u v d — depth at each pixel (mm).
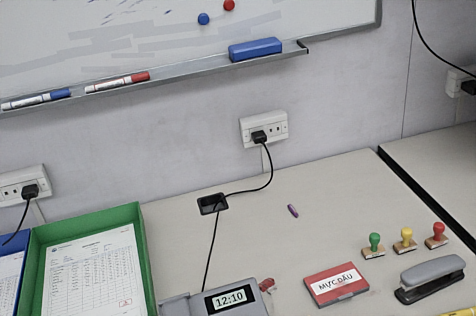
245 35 1028
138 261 1018
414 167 1196
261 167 1248
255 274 956
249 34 1029
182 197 1202
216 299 828
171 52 1004
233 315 809
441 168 1180
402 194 1113
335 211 1090
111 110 1050
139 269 998
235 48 992
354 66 1159
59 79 971
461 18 1168
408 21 1132
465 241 1031
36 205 1118
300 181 1202
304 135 1230
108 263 1025
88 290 966
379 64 1175
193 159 1177
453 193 1096
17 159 1052
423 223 1024
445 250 952
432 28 1161
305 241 1019
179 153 1157
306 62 1117
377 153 1333
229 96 1110
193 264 999
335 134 1256
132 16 943
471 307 816
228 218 1112
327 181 1189
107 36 951
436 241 955
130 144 1108
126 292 949
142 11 943
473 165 1176
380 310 850
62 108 1017
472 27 1191
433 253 949
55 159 1077
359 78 1181
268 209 1123
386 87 1218
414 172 1179
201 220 1117
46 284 992
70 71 968
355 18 1077
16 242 1082
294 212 1088
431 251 954
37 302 955
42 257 1066
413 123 1309
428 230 1005
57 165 1086
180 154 1159
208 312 813
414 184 1158
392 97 1241
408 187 1133
